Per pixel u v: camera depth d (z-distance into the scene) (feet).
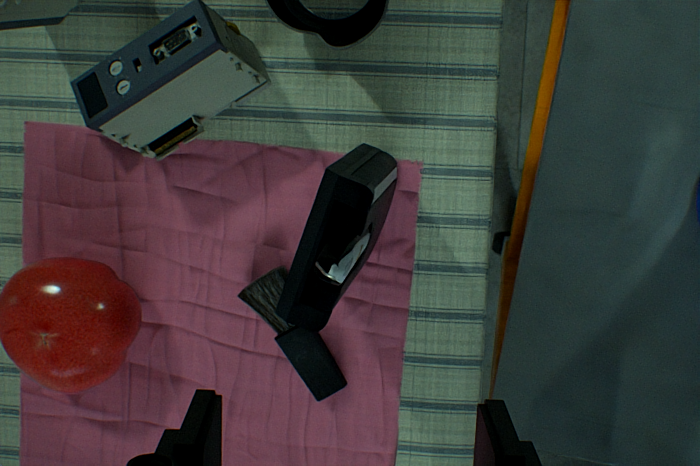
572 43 2.394
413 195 2.018
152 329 2.164
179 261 2.123
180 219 2.104
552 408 2.583
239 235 2.091
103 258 2.148
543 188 2.473
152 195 2.102
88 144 2.101
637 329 2.508
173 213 2.103
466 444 2.122
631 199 2.446
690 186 2.419
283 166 2.047
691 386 2.517
